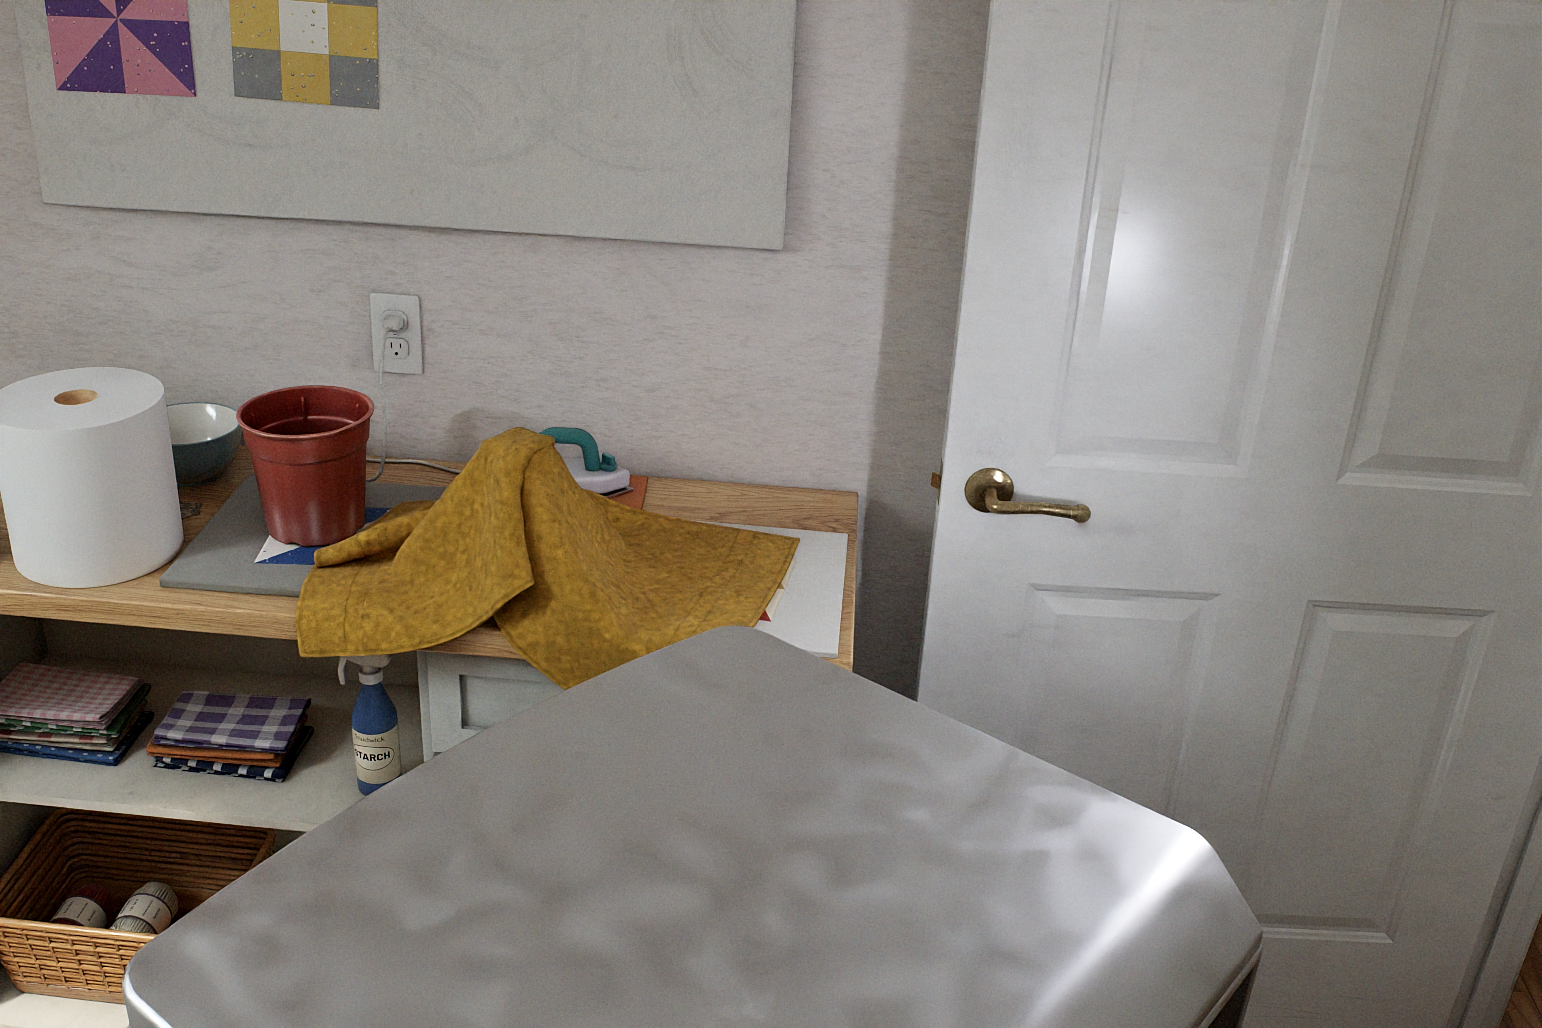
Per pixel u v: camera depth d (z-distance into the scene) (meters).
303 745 2.104
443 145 1.904
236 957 1.094
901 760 1.363
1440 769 2.095
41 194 1.997
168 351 2.086
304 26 1.847
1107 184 1.751
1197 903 1.240
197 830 2.315
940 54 1.838
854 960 1.127
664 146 1.885
